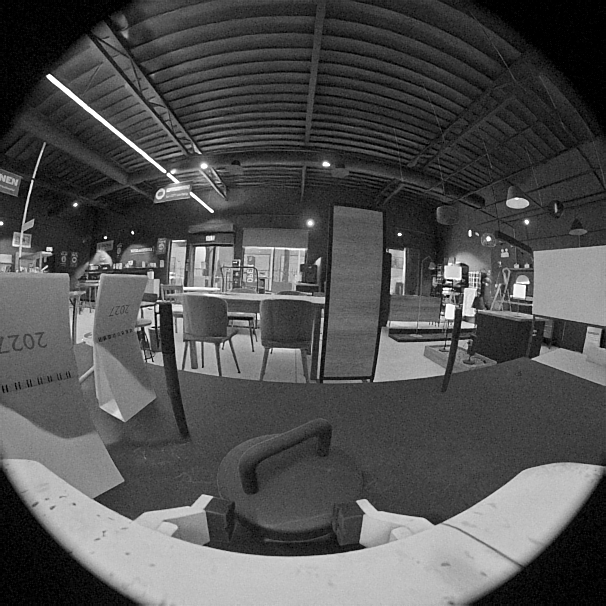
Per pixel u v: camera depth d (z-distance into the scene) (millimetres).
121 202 6777
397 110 2790
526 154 2100
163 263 7720
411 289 8165
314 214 7855
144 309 5159
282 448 108
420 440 184
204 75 1873
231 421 222
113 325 178
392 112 2867
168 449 145
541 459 74
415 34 912
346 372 1776
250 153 3930
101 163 2569
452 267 3558
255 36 1206
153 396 225
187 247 7728
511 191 1370
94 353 149
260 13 844
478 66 973
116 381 165
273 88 2549
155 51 1003
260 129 3907
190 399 252
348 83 2318
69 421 62
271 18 922
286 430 218
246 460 94
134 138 3047
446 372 290
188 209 7587
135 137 3026
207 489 111
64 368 72
